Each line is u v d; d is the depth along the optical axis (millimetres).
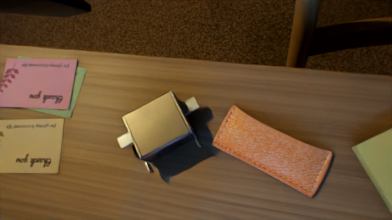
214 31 1148
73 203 315
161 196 302
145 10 1217
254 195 288
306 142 292
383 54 1030
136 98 330
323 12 1097
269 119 302
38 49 364
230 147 298
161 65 334
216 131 308
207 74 323
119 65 342
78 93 342
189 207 295
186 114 300
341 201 275
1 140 344
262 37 1113
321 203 278
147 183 307
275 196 285
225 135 301
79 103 339
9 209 324
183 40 1160
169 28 1182
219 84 318
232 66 321
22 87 354
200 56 1135
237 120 300
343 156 284
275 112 303
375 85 293
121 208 306
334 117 293
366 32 424
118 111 330
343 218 272
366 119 288
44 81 351
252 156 292
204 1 1184
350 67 1038
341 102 295
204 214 292
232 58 1113
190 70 327
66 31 1254
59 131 335
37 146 335
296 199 282
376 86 293
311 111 297
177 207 297
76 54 354
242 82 315
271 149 287
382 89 291
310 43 436
